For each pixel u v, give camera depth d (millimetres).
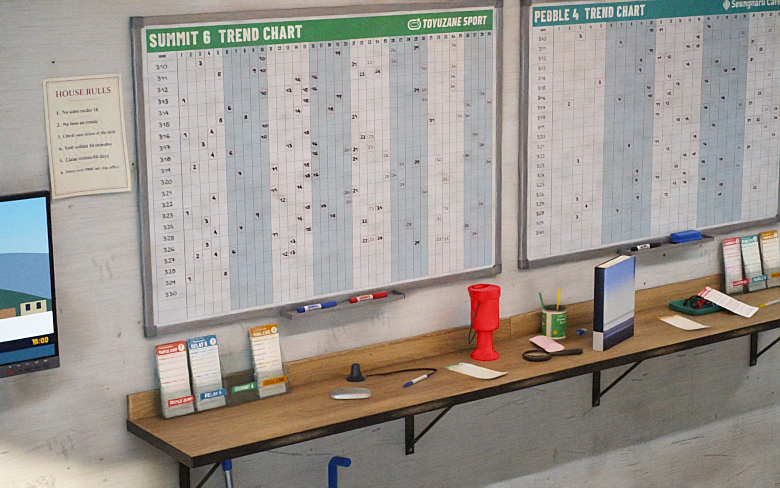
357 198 4381
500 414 4870
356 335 4485
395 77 4385
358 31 4284
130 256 4013
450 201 4580
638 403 5230
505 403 4874
